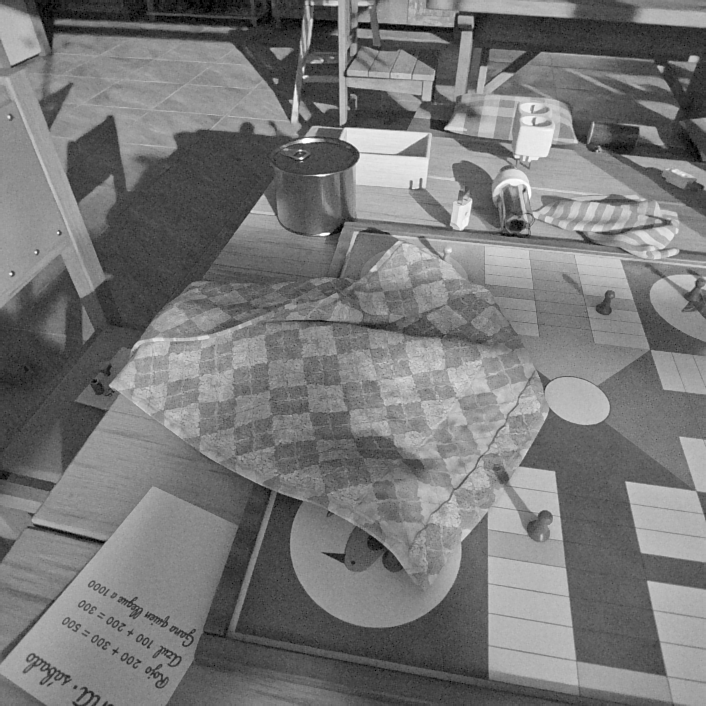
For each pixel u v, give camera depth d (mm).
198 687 305
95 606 337
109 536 372
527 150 716
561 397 452
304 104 3054
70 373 896
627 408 443
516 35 1970
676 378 468
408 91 2104
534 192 732
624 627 319
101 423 444
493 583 339
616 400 449
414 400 444
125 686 305
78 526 377
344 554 353
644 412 440
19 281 782
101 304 966
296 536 362
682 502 380
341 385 456
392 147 787
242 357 470
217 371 466
